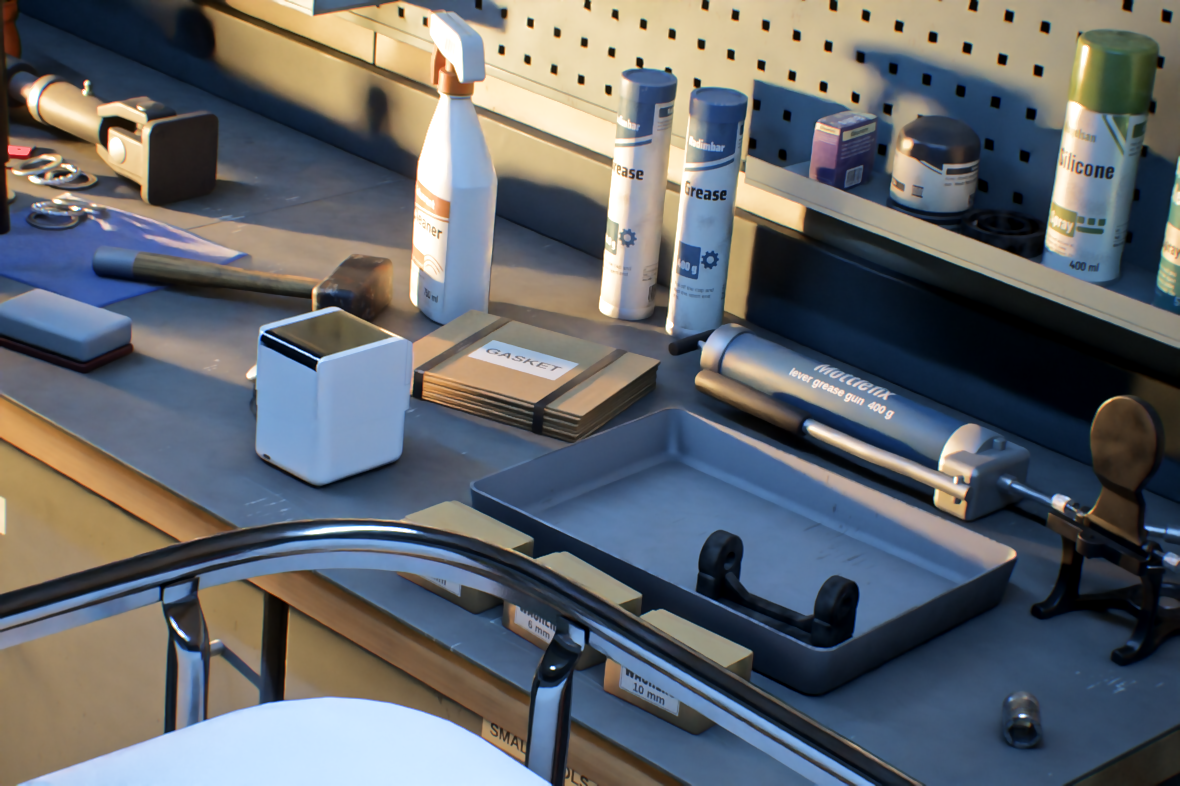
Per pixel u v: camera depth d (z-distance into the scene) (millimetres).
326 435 2309
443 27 2633
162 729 2451
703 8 2735
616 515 2323
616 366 2554
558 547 2204
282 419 2330
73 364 2507
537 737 1572
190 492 2304
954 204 2446
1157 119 2368
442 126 2640
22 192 2915
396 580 2192
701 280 2673
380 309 2680
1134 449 2137
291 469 2337
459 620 2141
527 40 2872
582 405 2466
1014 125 2471
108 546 2446
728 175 2638
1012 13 2483
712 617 2112
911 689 2103
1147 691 2134
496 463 2406
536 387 2494
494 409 2484
